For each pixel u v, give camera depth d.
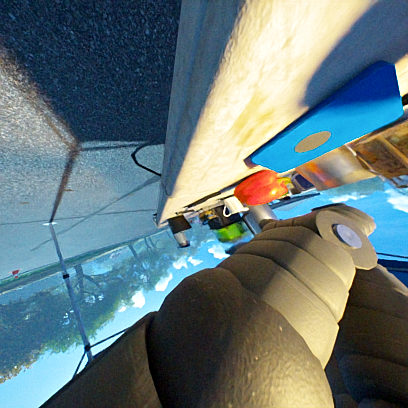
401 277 1.114
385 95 0.070
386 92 0.068
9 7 0.275
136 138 0.742
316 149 0.111
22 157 0.617
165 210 0.285
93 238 4.133
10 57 0.336
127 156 0.867
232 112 0.061
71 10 0.302
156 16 0.352
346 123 0.086
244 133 0.082
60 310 13.743
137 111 0.590
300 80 0.056
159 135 0.781
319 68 0.053
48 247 3.030
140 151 0.862
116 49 0.385
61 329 14.722
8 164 0.628
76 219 1.765
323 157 0.195
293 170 0.352
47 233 1.935
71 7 0.299
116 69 0.428
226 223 0.777
